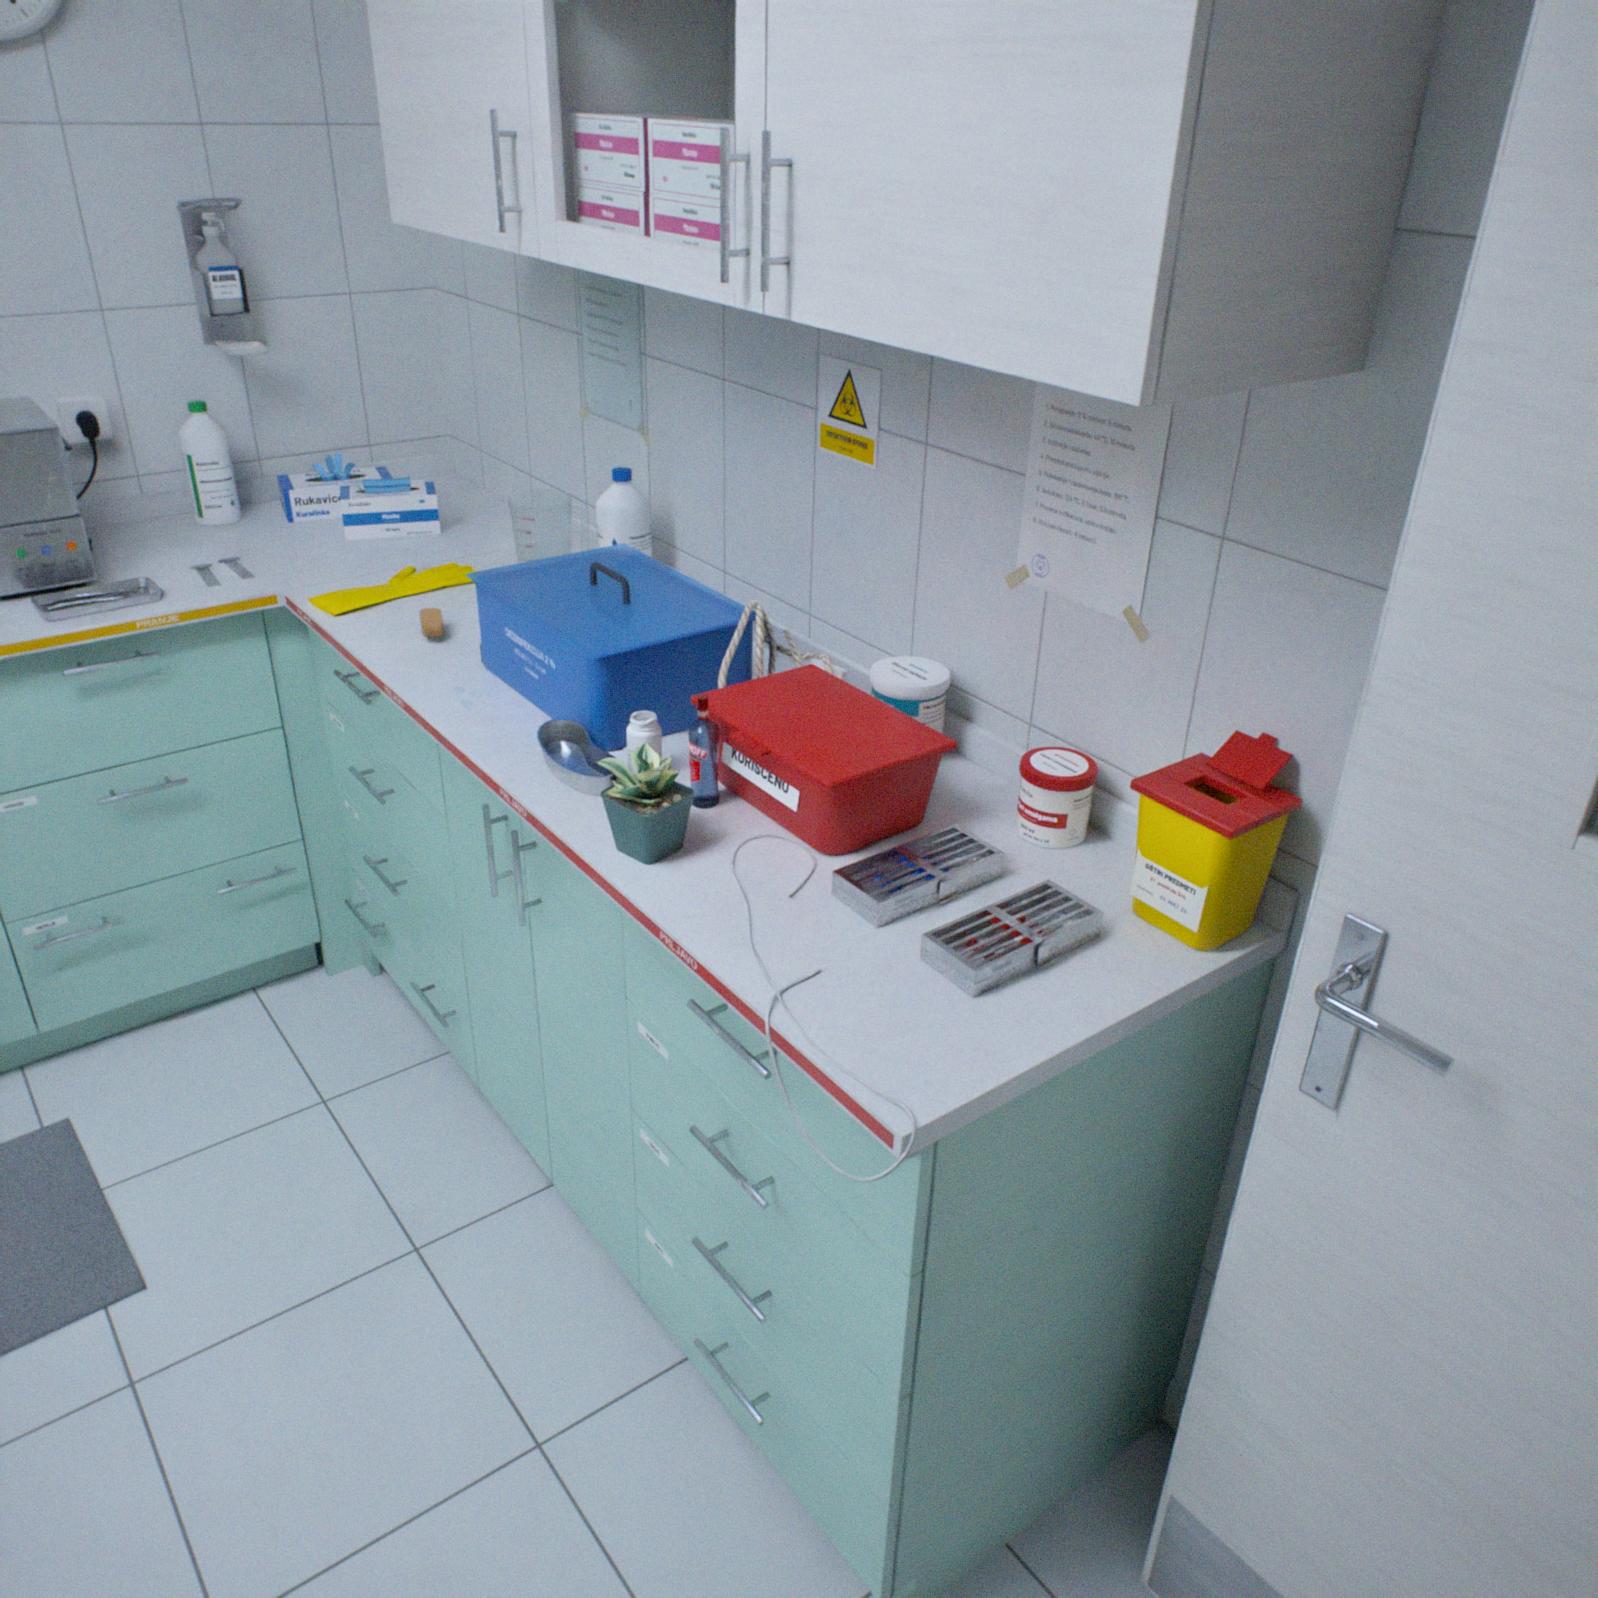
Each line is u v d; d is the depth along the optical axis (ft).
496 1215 7.579
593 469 8.585
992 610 5.933
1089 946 4.929
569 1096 6.738
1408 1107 4.014
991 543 5.822
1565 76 2.931
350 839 8.864
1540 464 3.201
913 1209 4.324
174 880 8.500
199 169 8.606
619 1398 6.556
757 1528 5.986
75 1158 7.862
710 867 5.354
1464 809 3.603
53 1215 7.472
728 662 6.324
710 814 5.736
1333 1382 4.569
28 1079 8.489
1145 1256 5.563
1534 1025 3.623
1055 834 5.509
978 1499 5.531
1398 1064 3.999
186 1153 7.949
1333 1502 4.733
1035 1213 4.811
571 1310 7.012
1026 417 5.457
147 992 8.697
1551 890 3.479
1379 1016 4.003
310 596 7.956
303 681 8.517
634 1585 5.747
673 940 4.935
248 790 8.560
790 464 6.853
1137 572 5.199
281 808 8.747
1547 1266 3.801
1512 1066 3.708
